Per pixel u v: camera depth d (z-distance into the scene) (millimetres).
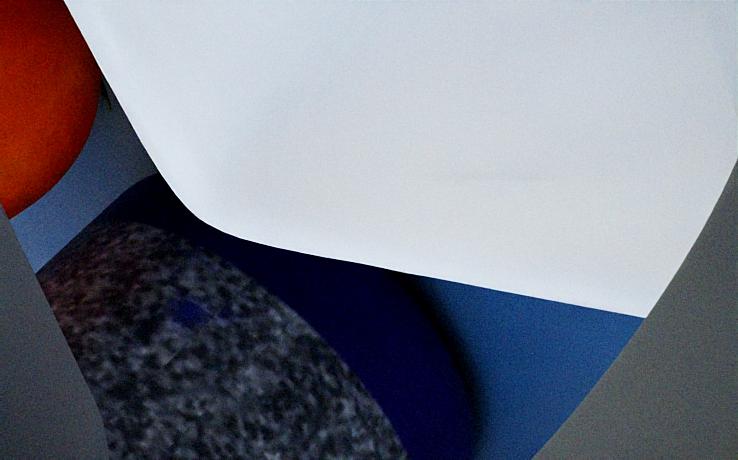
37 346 144
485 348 296
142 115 210
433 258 192
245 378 276
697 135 177
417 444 290
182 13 206
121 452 266
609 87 187
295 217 206
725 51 148
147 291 282
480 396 306
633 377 56
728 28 146
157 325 278
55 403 146
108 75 208
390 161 200
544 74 192
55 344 148
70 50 284
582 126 186
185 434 269
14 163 283
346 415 281
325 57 212
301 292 284
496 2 201
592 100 187
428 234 193
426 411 291
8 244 141
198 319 279
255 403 275
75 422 150
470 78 198
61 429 146
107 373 273
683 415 55
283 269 285
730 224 61
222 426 272
